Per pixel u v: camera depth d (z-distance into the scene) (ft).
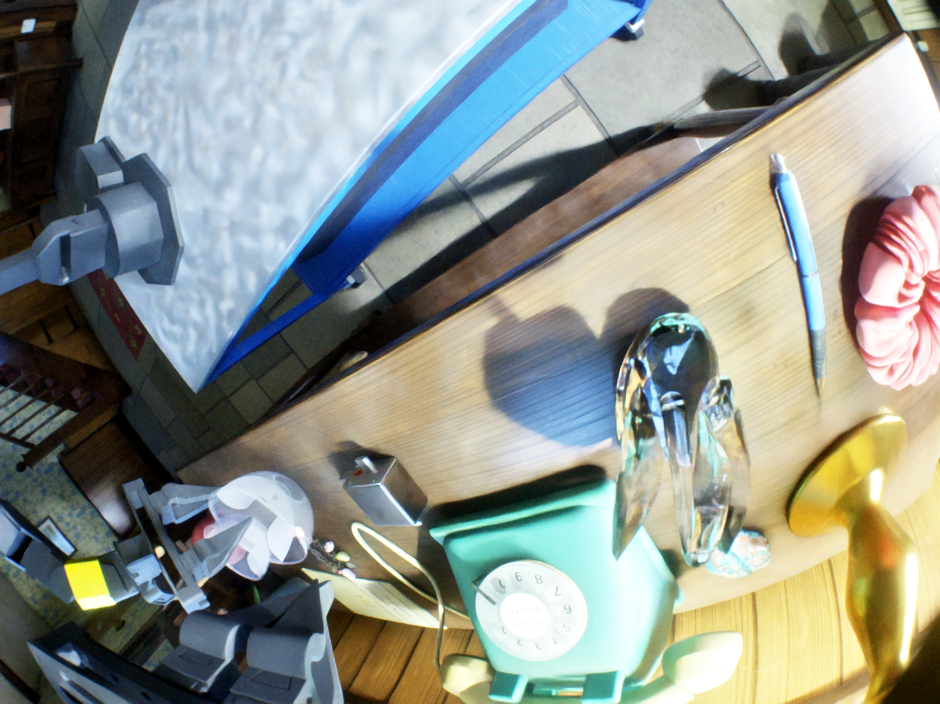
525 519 0.723
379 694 1.237
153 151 1.316
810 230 0.334
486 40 0.799
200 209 1.334
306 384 2.769
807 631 0.357
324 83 0.919
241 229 1.285
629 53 1.932
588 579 0.589
